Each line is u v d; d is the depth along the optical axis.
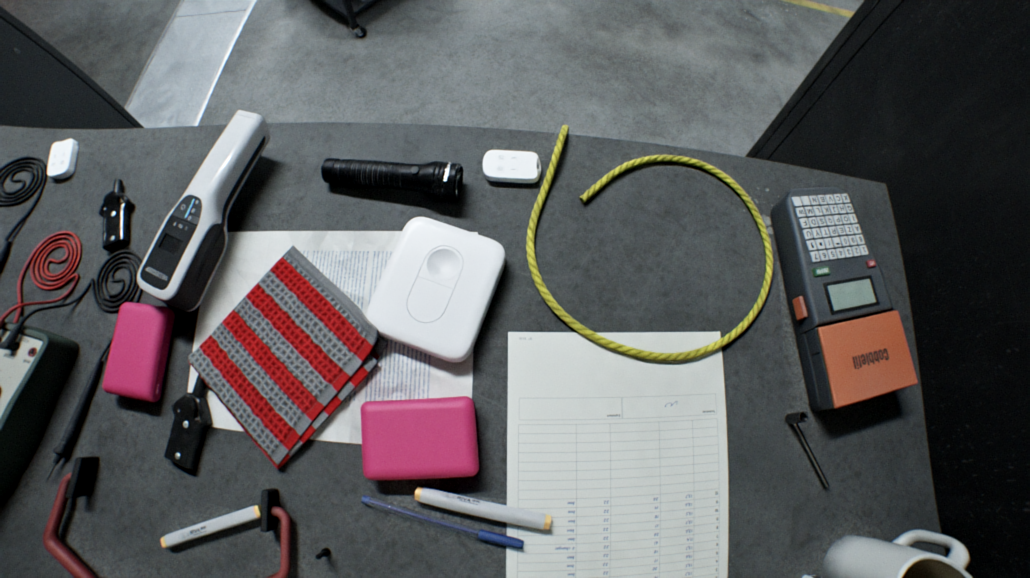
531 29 1.715
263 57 1.674
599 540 0.400
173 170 0.514
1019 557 0.369
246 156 0.467
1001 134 0.406
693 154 0.528
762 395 0.444
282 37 1.708
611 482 0.417
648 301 0.473
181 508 0.396
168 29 1.745
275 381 0.429
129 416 0.421
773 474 0.419
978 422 0.408
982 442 0.402
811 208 0.459
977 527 0.399
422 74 1.636
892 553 0.327
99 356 0.440
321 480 0.413
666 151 0.528
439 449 0.399
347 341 0.442
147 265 0.416
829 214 0.459
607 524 0.405
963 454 0.419
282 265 0.465
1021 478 0.370
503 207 0.501
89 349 0.442
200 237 0.427
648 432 0.432
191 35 1.728
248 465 0.414
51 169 0.502
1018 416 0.375
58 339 0.415
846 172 0.673
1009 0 0.411
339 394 0.430
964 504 0.413
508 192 0.507
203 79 1.642
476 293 0.446
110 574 0.372
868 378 0.401
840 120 0.685
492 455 0.426
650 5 1.785
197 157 0.520
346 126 0.532
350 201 0.501
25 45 0.696
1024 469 0.368
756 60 1.713
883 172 0.581
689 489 0.415
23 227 0.488
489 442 0.429
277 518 0.398
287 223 0.493
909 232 0.528
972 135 0.435
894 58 0.548
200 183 0.440
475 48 1.678
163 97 1.619
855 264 0.442
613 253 0.488
